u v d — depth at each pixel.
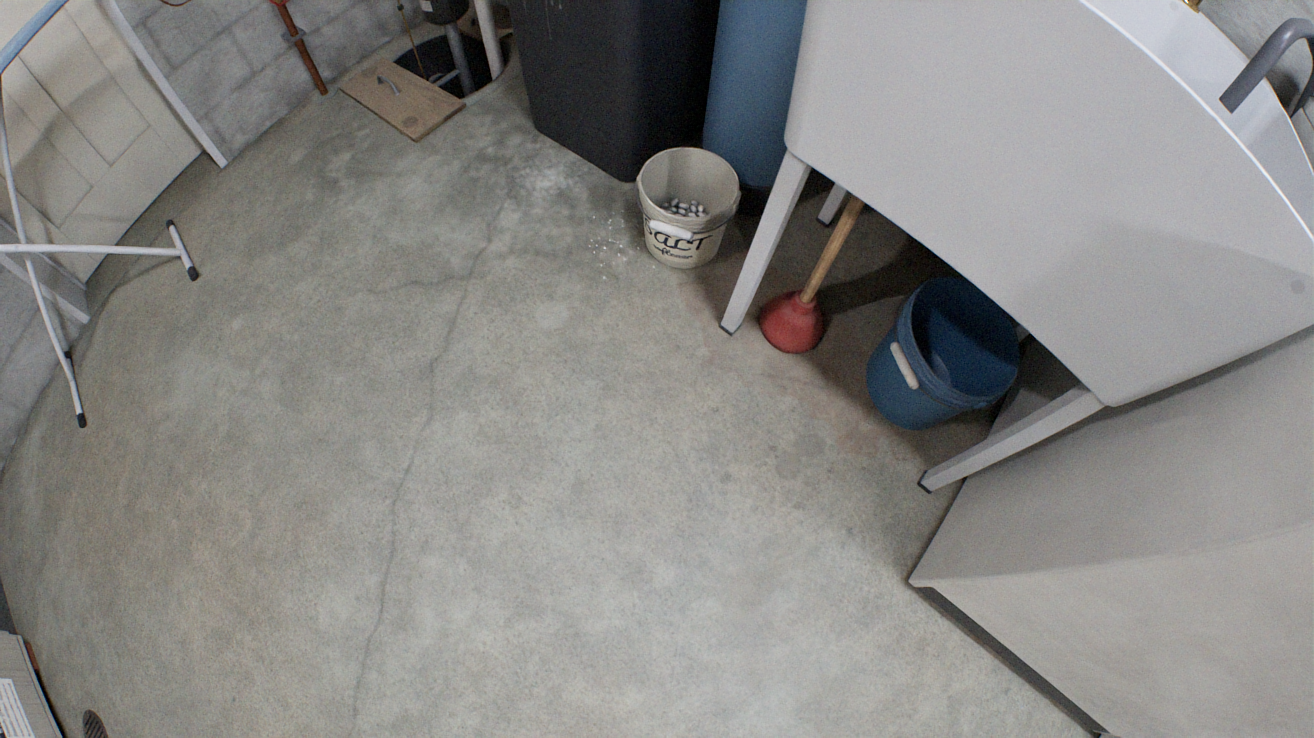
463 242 1.134
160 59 0.823
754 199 1.121
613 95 0.954
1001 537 0.663
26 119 0.596
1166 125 0.230
